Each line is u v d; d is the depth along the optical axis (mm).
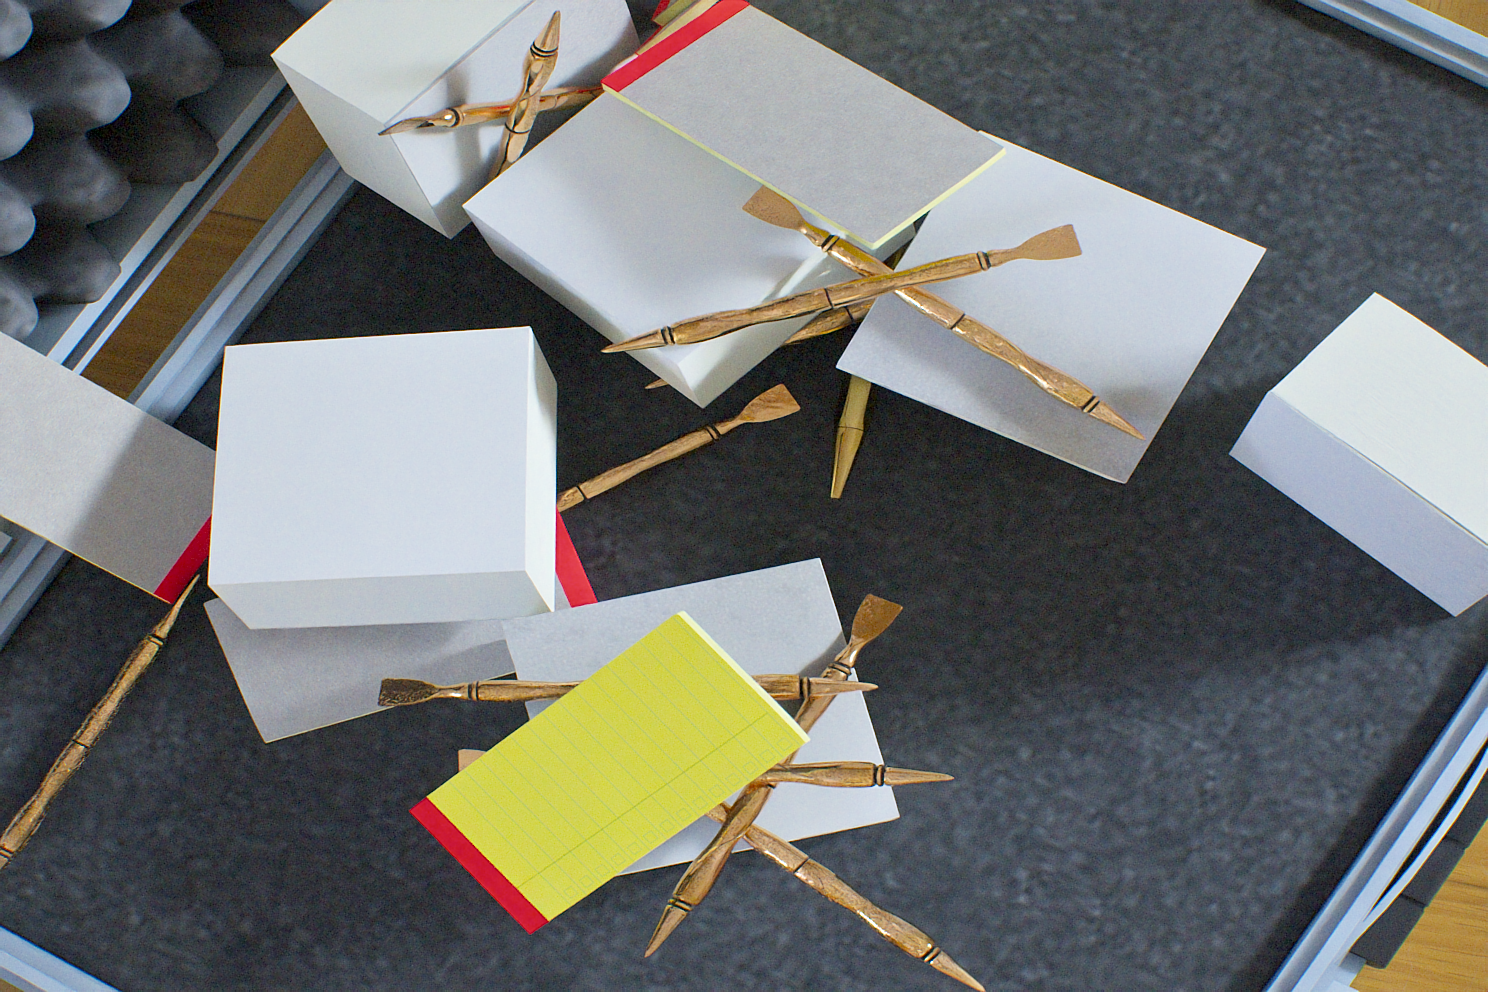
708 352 797
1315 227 854
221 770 824
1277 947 802
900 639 827
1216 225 855
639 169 809
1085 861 810
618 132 815
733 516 838
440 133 792
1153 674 822
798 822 770
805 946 806
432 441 788
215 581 777
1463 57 859
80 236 822
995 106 866
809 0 877
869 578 832
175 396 846
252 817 821
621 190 808
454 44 773
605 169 811
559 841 763
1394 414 750
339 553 776
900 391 799
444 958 809
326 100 784
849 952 806
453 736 825
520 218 810
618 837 757
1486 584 769
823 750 774
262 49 832
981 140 782
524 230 808
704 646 739
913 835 813
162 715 829
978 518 835
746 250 796
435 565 772
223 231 1027
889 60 871
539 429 807
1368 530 805
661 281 796
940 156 780
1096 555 831
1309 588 827
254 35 830
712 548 836
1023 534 834
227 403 802
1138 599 828
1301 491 817
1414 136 860
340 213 866
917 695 823
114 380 1014
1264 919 804
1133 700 820
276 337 856
